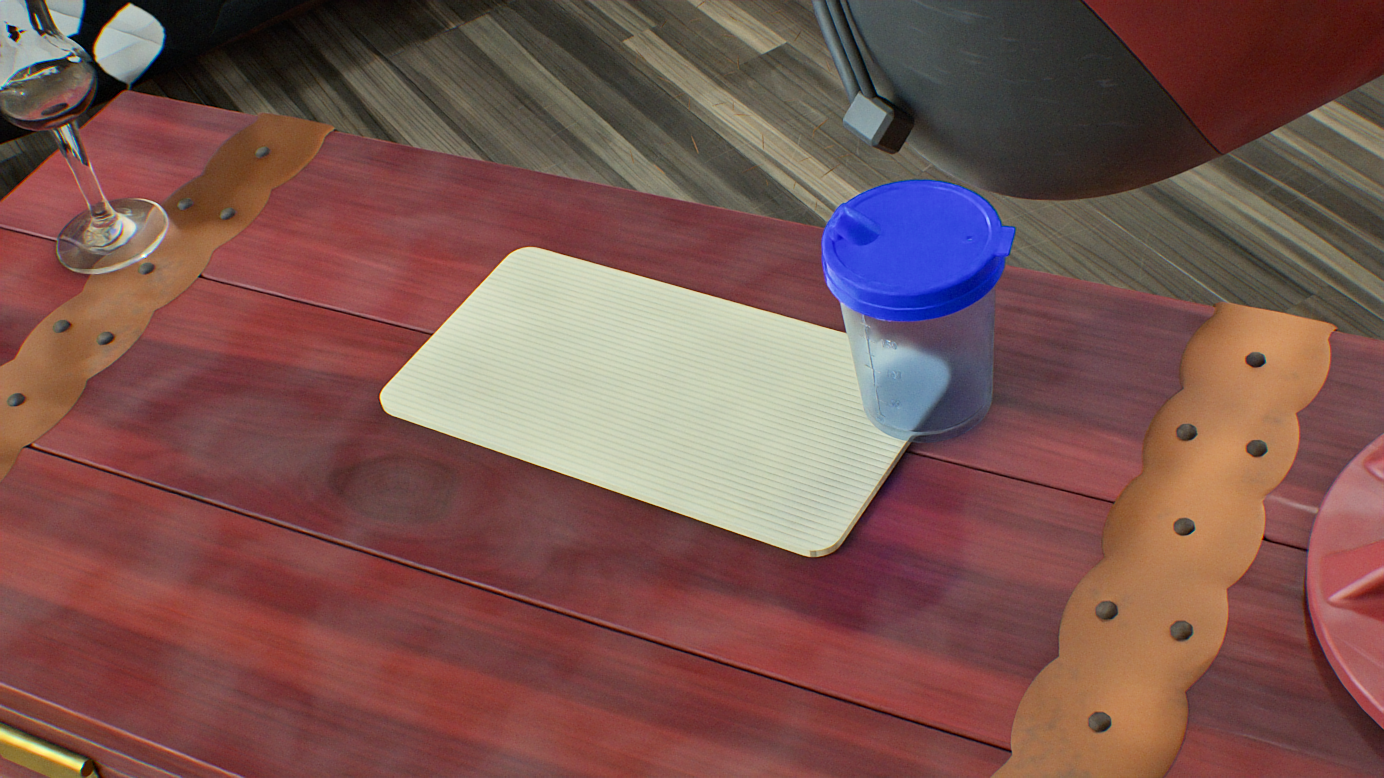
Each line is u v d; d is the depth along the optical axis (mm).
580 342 923
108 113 1139
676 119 1952
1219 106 496
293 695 795
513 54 2083
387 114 2034
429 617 816
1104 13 461
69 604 852
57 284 1024
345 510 870
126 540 876
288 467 895
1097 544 792
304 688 797
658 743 752
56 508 898
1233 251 1690
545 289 955
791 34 2033
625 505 847
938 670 758
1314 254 1672
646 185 1880
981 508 816
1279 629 748
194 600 843
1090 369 866
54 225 1064
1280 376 844
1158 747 716
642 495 845
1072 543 795
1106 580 776
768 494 834
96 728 803
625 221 992
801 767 734
